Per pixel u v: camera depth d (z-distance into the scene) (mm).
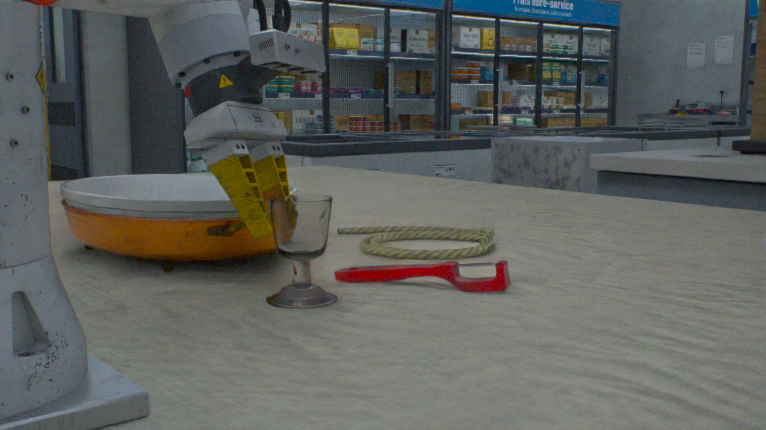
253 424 439
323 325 634
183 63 688
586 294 738
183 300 712
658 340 596
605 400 476
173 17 689
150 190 1056
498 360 549
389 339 597
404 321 646
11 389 410
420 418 448
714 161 1558
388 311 676
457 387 497
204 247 800
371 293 740
